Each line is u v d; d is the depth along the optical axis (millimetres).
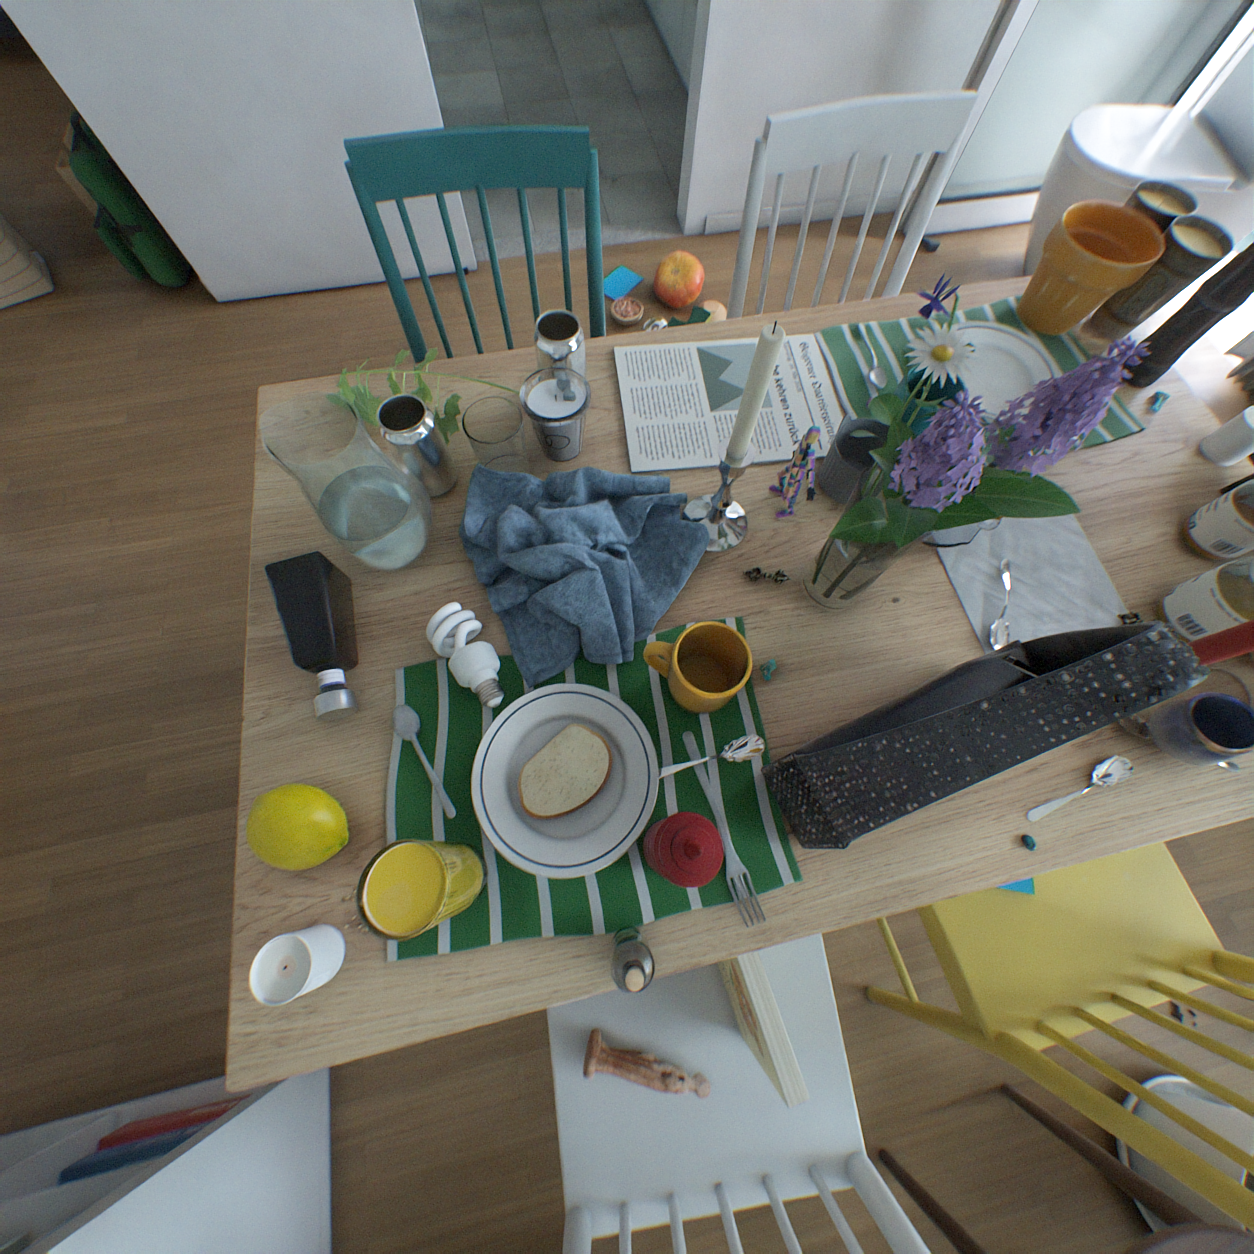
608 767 564
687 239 2071
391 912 408
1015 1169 1048
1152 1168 999
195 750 1312
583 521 629
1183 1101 1038
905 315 863
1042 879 826
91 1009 1112
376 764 583
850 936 1193
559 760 564
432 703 607
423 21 2646
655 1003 755
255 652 627
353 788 573
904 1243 569
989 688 491
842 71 1716
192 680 1377
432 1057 1094
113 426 1675
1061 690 314
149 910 1181
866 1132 1065
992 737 339
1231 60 1804
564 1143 695
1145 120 1655
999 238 2116
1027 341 817
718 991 762
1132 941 797
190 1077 1074
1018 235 2125
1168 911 813
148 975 1136
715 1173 687
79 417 1685
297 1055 485
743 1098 717
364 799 569
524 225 924
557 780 557
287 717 600
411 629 642
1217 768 601
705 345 821
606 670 626
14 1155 994
